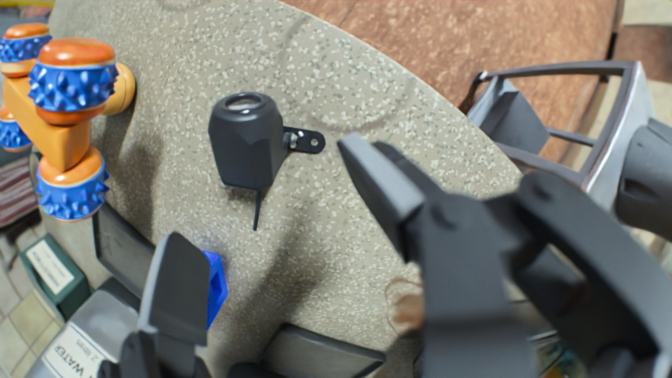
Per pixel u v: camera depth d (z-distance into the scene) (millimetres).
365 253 167
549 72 407
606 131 203
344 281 179
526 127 625
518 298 184
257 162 96
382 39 826
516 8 650
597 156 218
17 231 202
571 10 538
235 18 107
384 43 832
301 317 202
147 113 133
